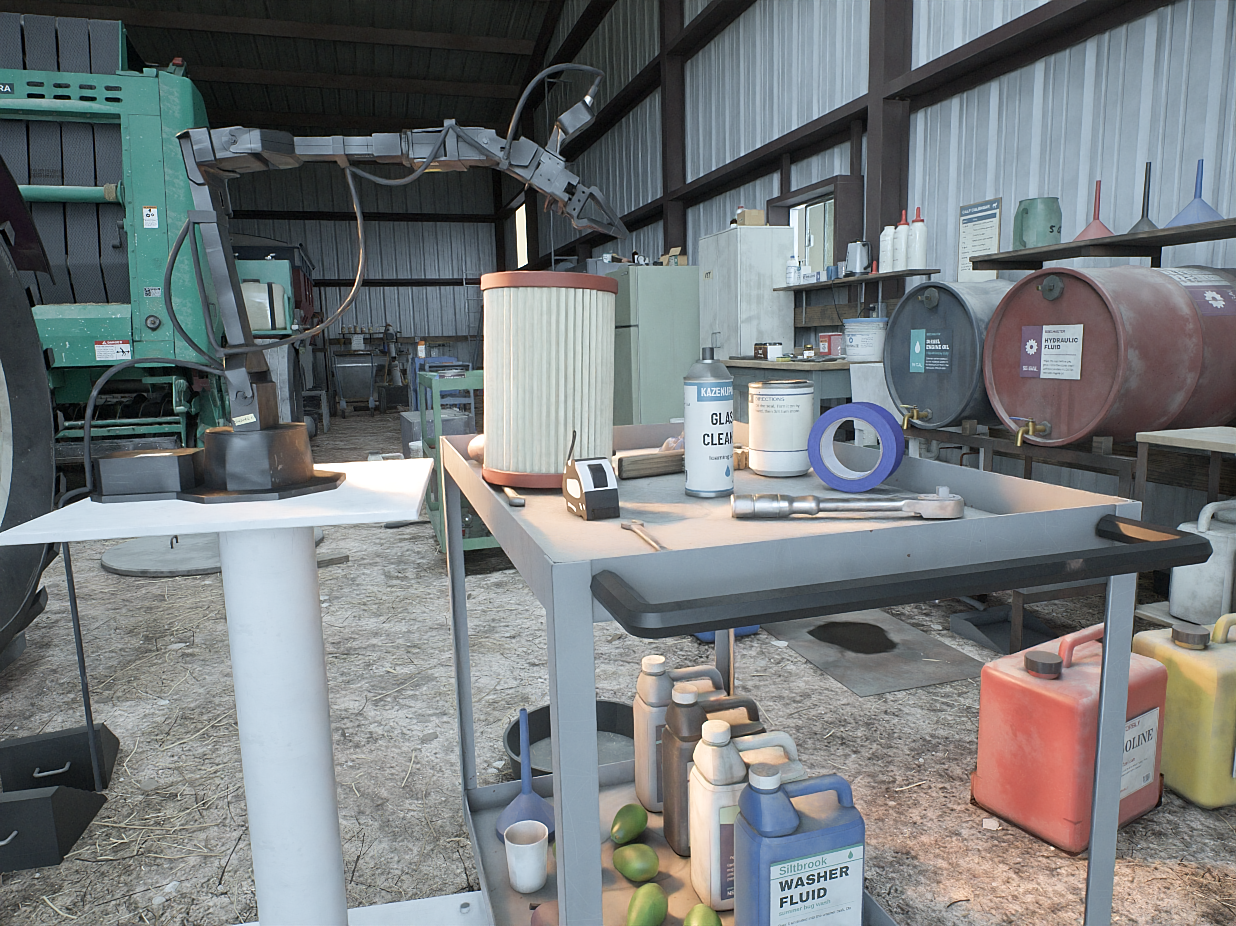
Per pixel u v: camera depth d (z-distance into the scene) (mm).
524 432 1127
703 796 1268
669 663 2623
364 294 18075
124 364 1057
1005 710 1694
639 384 7060
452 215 18189
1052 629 2829
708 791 1261
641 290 6934
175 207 5616
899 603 579
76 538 873
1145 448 2297
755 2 6741
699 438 1065
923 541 701
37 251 2973
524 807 1491
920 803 1807
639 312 6957
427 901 1513
